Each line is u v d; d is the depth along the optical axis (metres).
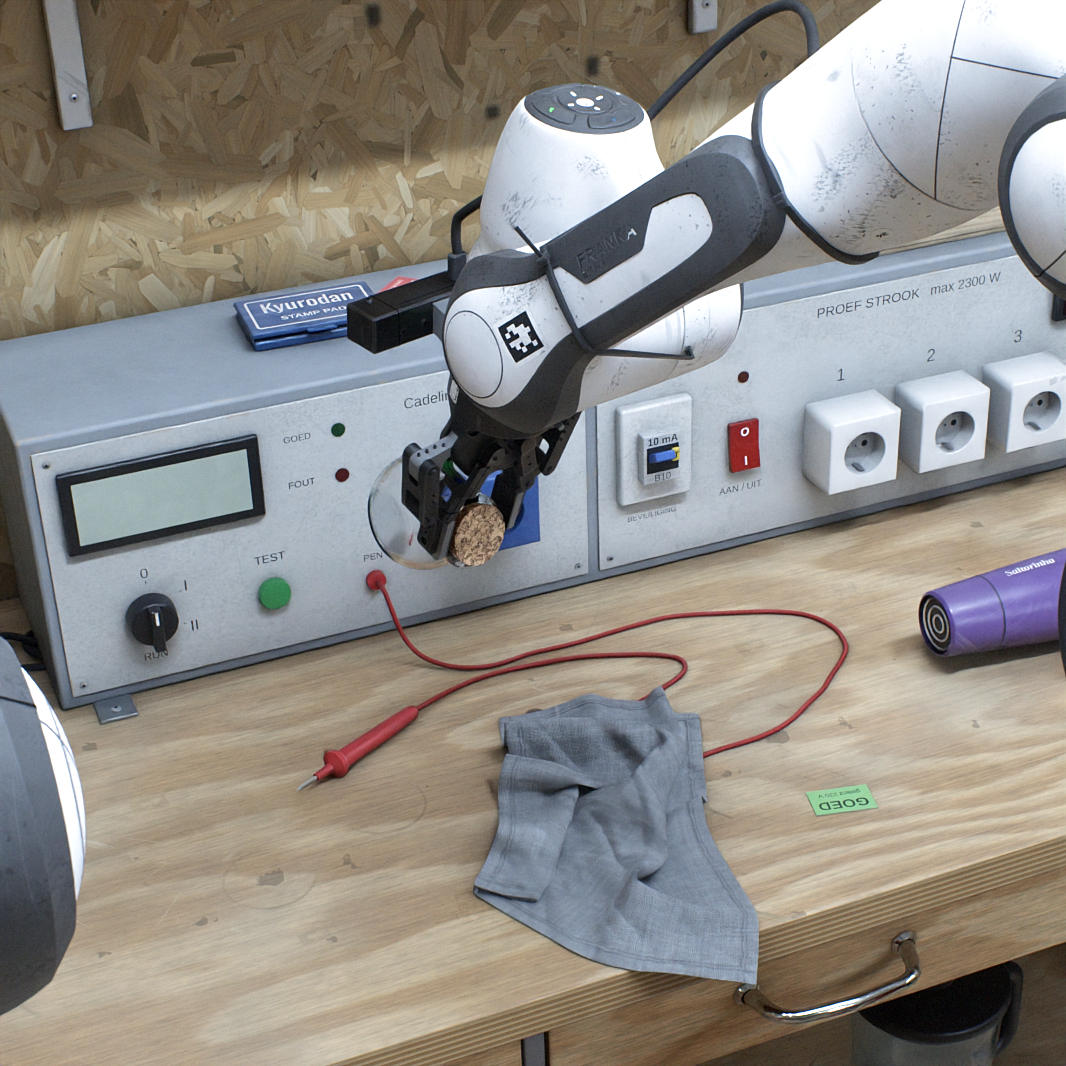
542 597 1.730
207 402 1.531
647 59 1.768
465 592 1.696
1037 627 1.596
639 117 1.149
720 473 1.743
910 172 0.916
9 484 1.596
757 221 0.950
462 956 1.341
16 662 0.461
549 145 1.133
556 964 1.331
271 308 1.639
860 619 1.683
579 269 1.028
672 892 1.387
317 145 1.687
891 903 1.393
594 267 1.020
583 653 1.652
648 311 1.009
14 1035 1.289
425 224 1.758
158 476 1.530
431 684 1.620
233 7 1.607
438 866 1.422
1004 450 1.799
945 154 0.899
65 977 1.335
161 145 1.635
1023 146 0.796
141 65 1.600
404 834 1.455
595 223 1.017
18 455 1.489
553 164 1.137
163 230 1.669
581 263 1.026
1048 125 0.783
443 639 1.677
